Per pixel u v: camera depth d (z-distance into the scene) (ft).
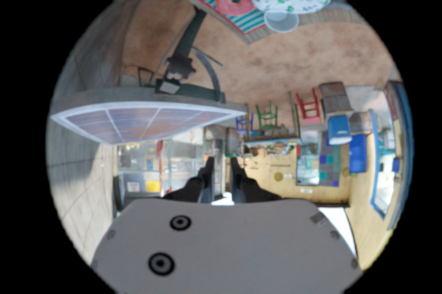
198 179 0.256
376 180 2.672
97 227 0.854
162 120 1.236
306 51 2.170
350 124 5.052
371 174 3.387
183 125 1.846
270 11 0.348
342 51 1.396
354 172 4.850
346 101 2.729
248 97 5.752
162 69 3.219
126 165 6.615
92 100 0.289
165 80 0.557
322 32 1.203
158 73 3.385
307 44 1.885
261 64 3.258
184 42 0.626
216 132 10.923
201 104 0.975
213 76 1.044
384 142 4.931
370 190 3.100
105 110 0.461
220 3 0.351
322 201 9.943
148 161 10.772
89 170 1.283
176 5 0.914
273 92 5.029
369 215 2.175
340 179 8.808
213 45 2.494
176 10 1.070
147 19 0.990
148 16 0.909
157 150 7.118
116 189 4.230
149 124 1.263
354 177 6.820
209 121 1.875
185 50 0.643
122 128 1.047
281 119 8.817
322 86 3.471
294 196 12.671
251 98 5.841
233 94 5.505
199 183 0.238
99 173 2.067
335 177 8.678
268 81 4.211
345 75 2.314
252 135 12.741
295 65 2.954
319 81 3.387
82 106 0.226
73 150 0.567
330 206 8.131
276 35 1.930
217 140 12.110
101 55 0.646
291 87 4.359
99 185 1.910
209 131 10.284
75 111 0.190
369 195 3.067
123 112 0.640
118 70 2.187
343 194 8.117
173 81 0.599
